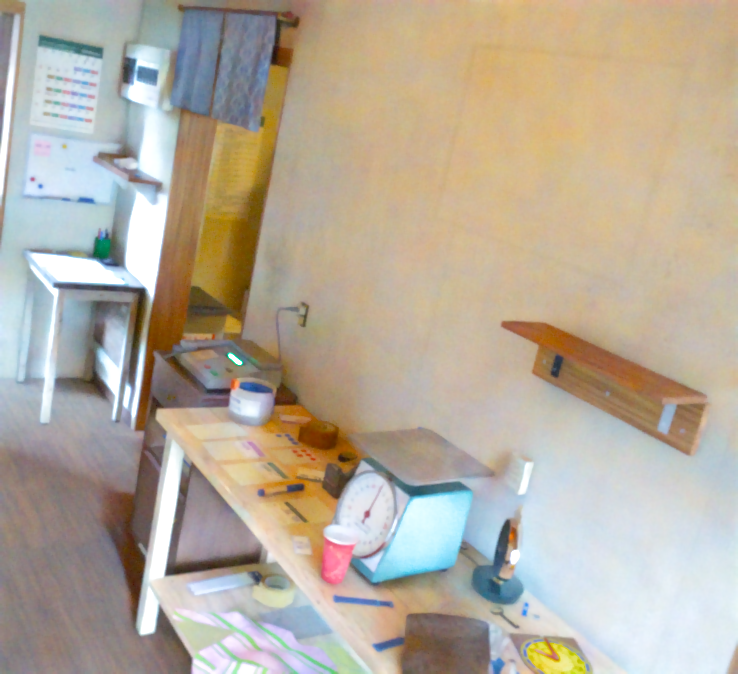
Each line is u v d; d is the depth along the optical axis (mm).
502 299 2144
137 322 4265
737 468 1613
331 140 2827
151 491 3092
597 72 1918
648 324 1786
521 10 2120
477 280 2222
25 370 4620
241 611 2630
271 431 2641
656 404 1742
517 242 2107
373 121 2632
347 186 2740
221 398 2777
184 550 2895
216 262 5013
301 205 2975
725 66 1659
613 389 1832
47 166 4340
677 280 1732
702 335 1682
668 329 1746
